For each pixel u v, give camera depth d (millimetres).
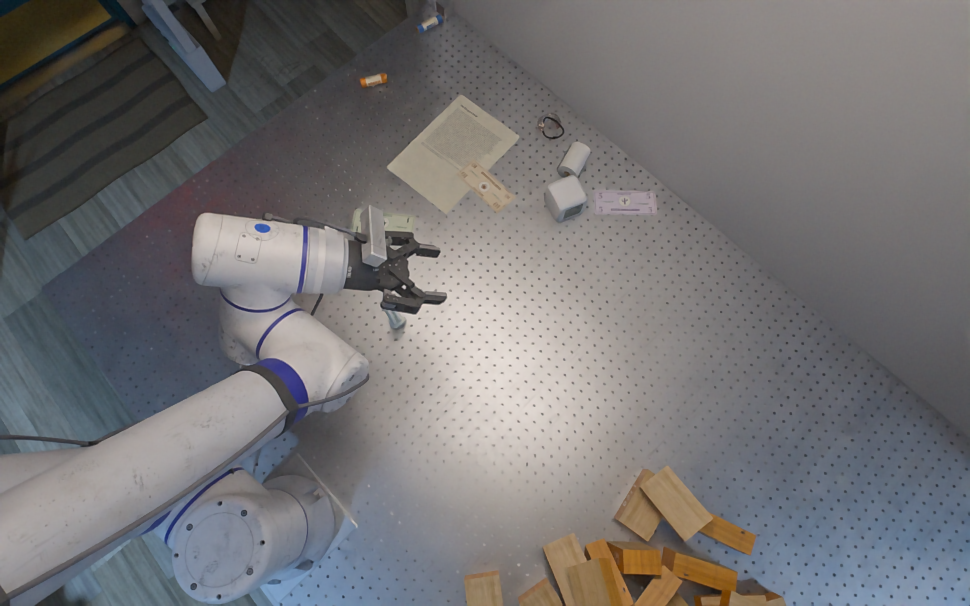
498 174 1310
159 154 2183
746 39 861
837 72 787
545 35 1242
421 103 1377
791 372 1151
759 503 1071
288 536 862
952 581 1024
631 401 1136
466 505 1076
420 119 1362
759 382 1146
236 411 590
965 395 1033
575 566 949
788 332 1179
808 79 828
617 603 895
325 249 715
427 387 1151
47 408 1869
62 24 2259
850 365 1155
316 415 1135
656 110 1135
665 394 1140
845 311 1123
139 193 2128
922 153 775
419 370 1162
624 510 1031
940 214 818
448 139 1342
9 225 2091
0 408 1871
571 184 1209
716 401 1134
